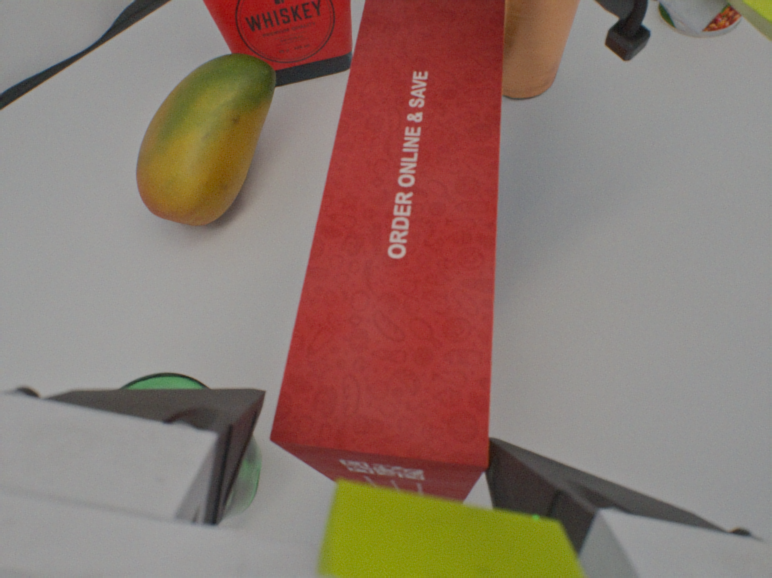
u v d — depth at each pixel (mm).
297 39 470
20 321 419
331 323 160
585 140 449
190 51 549
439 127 192
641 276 388
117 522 61
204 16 574
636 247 399
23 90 610
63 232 456
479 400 146
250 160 414
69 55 562
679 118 450
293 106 499
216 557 59
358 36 219
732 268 384
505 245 410
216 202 396
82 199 471
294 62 490
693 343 361
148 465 73
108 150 496
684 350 360
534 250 406
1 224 467
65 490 65
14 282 437
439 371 150
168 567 57
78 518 60
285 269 418
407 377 151
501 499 132
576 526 94
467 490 197
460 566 53
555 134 455
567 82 481
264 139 484
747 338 360
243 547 62
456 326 156
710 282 380
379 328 158
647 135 445
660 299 378
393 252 170
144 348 398
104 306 418
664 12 499
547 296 387
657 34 498
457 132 190
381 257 169
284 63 489
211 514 101
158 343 399
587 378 357
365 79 207
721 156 429
